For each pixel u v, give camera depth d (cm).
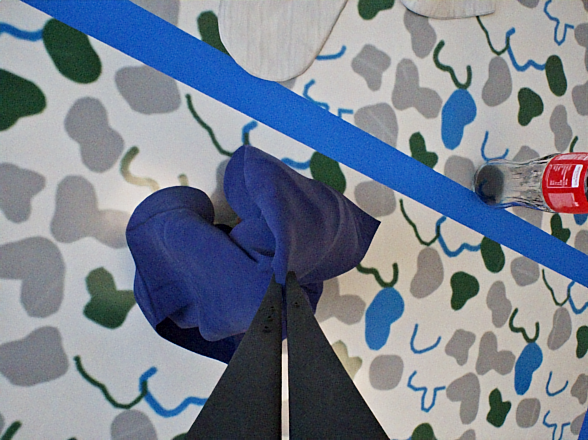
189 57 28.4
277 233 16.7
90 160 26.7
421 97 35.7
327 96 32.5
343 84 32.9
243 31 29.4
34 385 26.5
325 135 32.6
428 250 37.2
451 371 39.3
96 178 26.9
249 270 18.0
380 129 34.4
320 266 29.4
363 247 32.6
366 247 32.9
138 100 27.5
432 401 38.7
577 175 28.7
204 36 28.7
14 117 25.0
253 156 21.0
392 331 36.4
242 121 30.1
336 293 34.1
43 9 25.1
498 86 38.8
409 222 36.2
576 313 45.3
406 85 35.1
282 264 15.9
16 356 26.0
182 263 23.7
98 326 27.6
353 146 33.6
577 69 42.5
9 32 24.6
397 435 37.5
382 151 34.6
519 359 42.6
